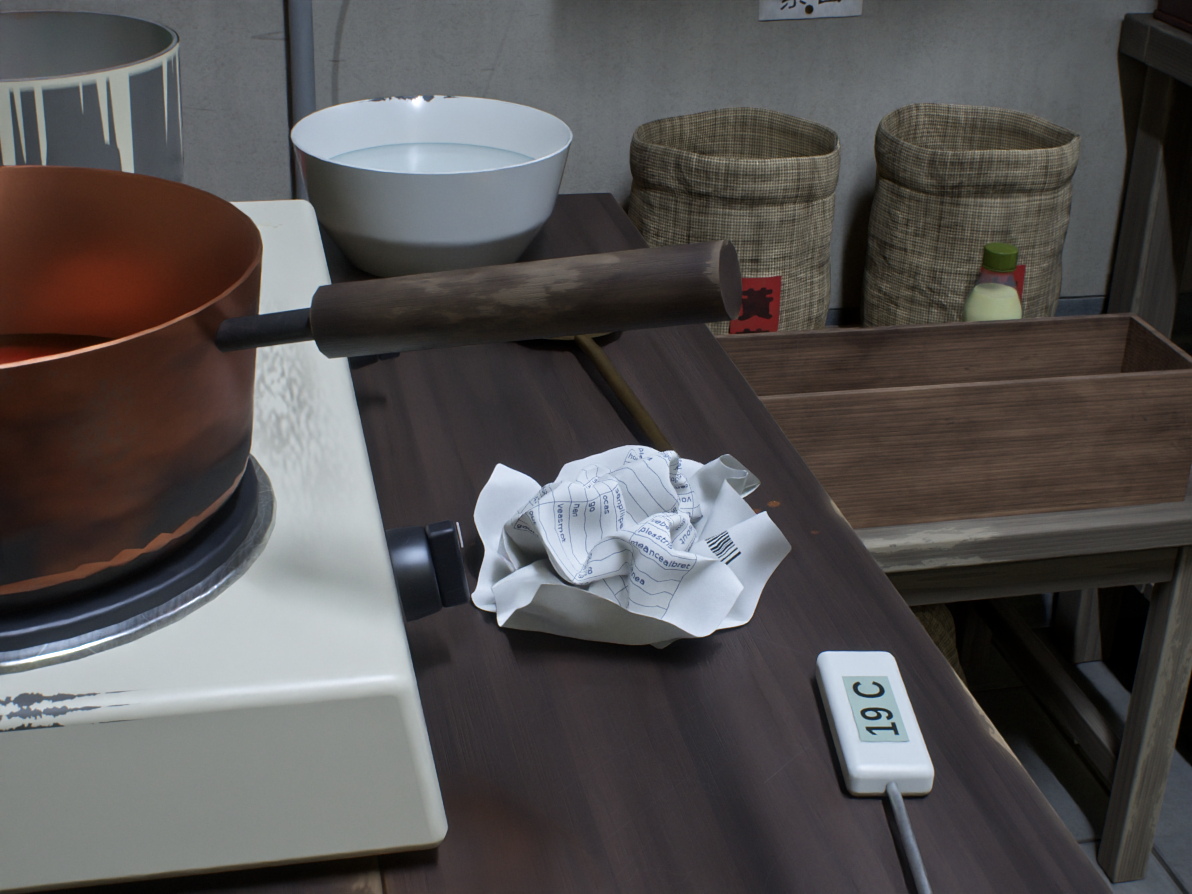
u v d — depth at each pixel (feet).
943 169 5.634
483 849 1.781
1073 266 6.701
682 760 1.932
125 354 1.553
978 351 5.428
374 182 3.112
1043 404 5.020
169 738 1.599
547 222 3.628
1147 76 6.278
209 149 5.763
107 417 1.569
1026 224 5.725
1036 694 7.013
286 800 1.659
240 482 1.906
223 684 1.607
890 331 5.326
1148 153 6.311
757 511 2.476
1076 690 6.296
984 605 6.916
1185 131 6.214
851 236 6.433
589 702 2.030
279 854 1.685
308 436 2.093
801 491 2.541
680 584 2.111
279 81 5.716
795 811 1.855
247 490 1.890
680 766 1.922
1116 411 5.089
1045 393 5.005
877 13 6.072
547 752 1.938
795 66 6.092
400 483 2.523
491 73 5.863
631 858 1.776
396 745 1.659
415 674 2.071
